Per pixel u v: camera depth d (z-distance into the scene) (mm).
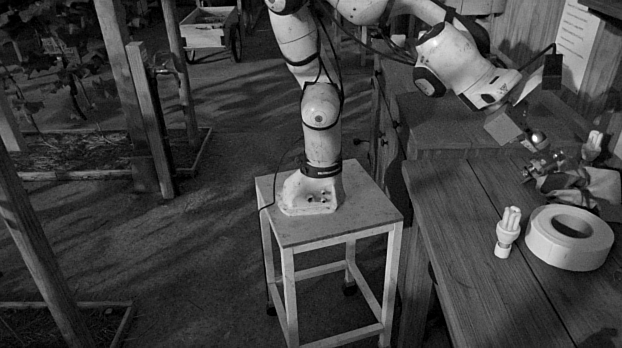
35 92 4328
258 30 6169
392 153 1840
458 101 1596
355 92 4052
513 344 722
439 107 1554
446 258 902
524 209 1034
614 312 770
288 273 1278
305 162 1326
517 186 1117
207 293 2000
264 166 2953
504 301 801
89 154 3045
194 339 1788
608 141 1187
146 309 1929
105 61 2453
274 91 4133
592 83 1282
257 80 4407
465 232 970
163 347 1759
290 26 1088
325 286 2015
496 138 827
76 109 2887
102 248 2287
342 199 1379
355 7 919
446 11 923
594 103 1275
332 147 1265
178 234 2367
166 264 2171
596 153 1119
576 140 1316
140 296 1995
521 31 1726
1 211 1208
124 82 2392
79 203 2646
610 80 1213
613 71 1199
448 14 919
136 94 2436
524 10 1696
